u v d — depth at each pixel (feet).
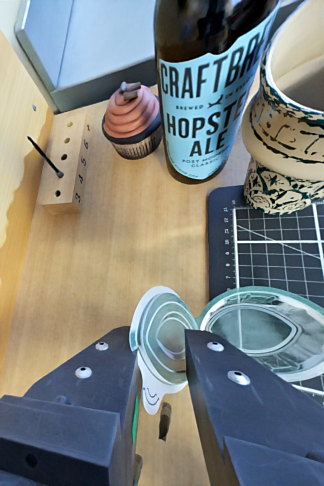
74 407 0.184
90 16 1.163
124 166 0.816
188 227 0.663
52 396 0.230
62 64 1.150
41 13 0.993
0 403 0.194
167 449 0.536
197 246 0.638
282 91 0.430
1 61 0.759
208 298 0.590
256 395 0.215
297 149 0.338
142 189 0.760
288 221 0.560
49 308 0.774
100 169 0.856
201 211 0.661
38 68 1.021
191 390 0.311
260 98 0.349
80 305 0.731
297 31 0.349
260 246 0.569
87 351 0.321
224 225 0.617
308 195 0.455
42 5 1.001
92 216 0.810
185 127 0.487
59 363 0.703
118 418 0.170
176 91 0.422
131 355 0.300
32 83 0.911
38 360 0.735
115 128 0.699
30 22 0.924
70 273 0.780
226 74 0.377
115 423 0.165
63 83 1.102
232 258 0.586
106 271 0.728
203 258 0.622
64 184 0.795
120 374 0.259
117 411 0.203
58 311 0.757
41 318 0.775
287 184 0.433
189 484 0.505
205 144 0.520
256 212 0.594
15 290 0.837
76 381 0.253
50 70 1.059
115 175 0.821
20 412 0.182
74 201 0.779
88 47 1.101
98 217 0.799
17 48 1.014
